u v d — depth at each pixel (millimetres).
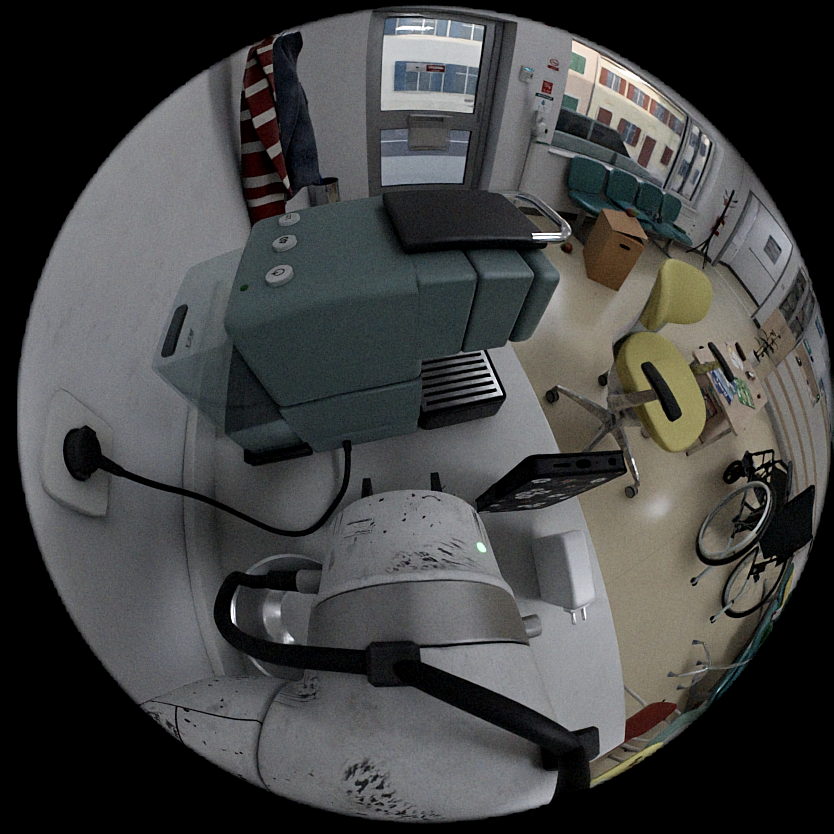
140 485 192
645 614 959
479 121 1667
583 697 214
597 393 1509
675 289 730
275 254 167
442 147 1891
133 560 147
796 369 1070
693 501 1229
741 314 2469
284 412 238
